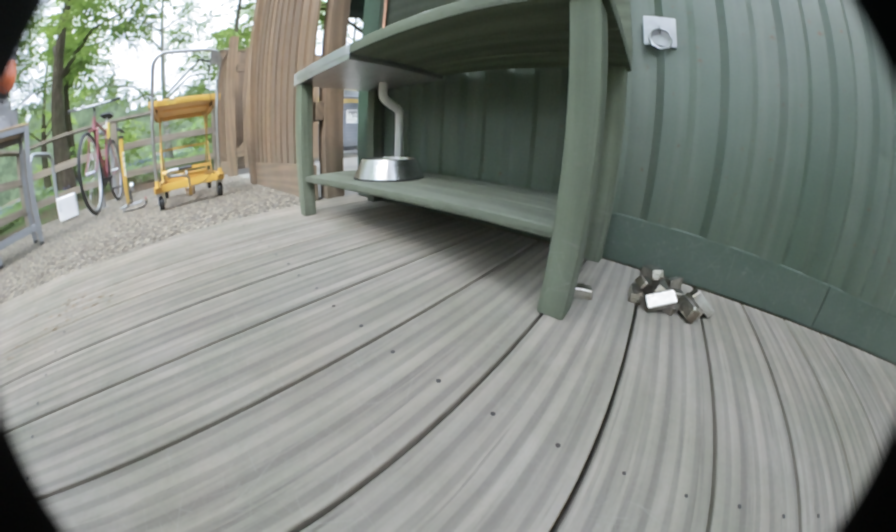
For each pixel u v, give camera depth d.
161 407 0.175
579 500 0.157
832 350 0.202
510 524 0.145
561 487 0.171
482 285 0.506
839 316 0.222
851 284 0.192
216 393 0.222
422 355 0.331
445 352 0.339
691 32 0.348
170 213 0.972
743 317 0.379
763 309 0.396
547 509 0.154
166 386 0.203
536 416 0.247
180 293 0.385
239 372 0.260
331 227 0.784
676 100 0.437
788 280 0.340
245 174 2.444
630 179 0.577
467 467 0.196
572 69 0.289
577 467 0.187
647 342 0.346
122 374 0.184
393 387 0.280
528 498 0.165
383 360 0.318
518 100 0.694
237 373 0.258
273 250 0.611
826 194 0.232
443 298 0.464
